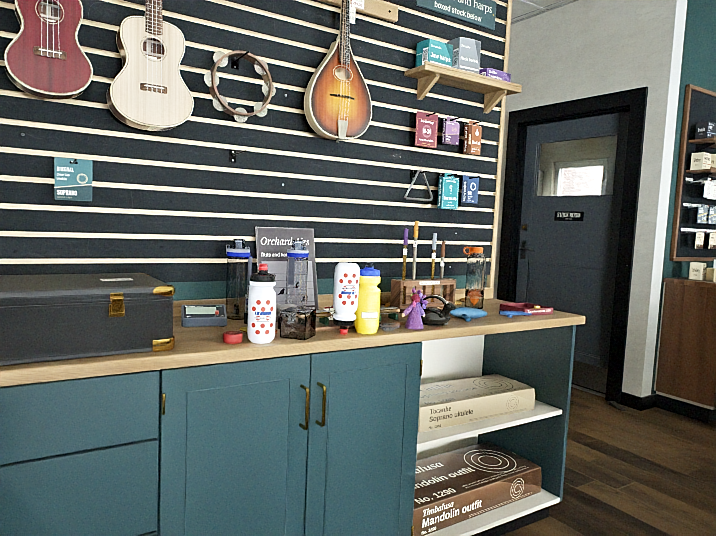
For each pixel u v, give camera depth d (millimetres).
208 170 1790
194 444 1345
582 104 4011
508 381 2255
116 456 1248
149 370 1260
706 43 3706
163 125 1592
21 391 1133
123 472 1260
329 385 1540
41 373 1139
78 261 1621
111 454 1242
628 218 3724
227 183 1829
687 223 3757
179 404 1315
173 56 1597
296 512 1523
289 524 1515
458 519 1994
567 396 2184
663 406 3730
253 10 1835
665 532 2194
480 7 2347
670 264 3728
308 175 1991
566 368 2186
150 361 1257
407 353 1686
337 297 1569
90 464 1219
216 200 1814
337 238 2081
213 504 1387
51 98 1483
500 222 4716
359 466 1627
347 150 2068
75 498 1209
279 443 1473
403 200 2234
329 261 2088
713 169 3567
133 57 1539
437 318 1792
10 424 1128
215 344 1408
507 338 2441
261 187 1896
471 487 2044
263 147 1886
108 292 1233
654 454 2965
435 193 2322
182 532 1350
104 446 1232
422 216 2296
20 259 1541
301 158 1968
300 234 1983
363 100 1971
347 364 1569
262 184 1897
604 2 3883
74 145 1574
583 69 4028
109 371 1211
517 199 4589
